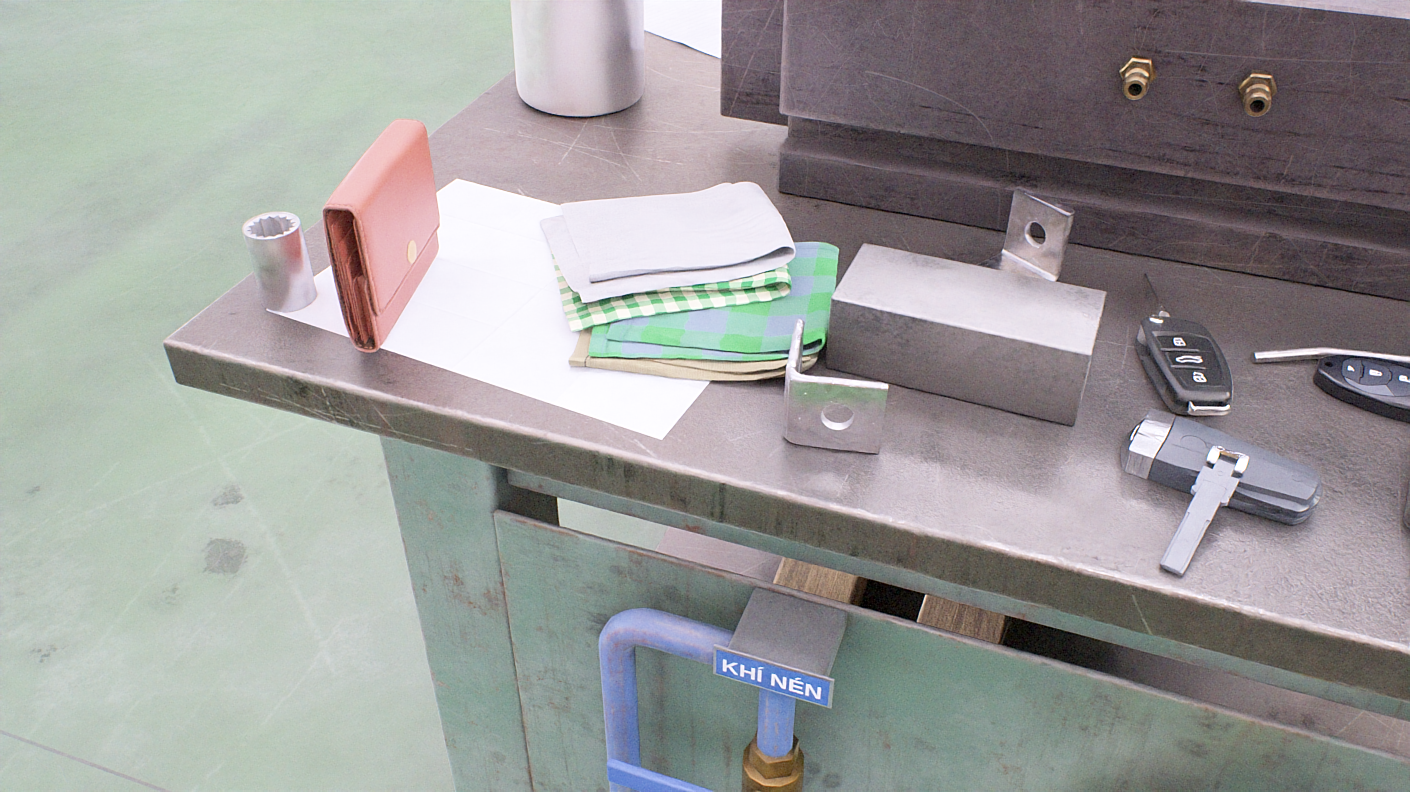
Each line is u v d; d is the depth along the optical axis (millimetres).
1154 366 620
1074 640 1193
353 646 1390
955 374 592
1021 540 521
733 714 762
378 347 626
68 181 2306
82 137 2460
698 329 634
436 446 608
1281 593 497
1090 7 642
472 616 808
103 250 2101
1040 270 690
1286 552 517
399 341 638
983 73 683
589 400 598
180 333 643
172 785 1241
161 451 1667
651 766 830
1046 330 572
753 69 794
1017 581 524
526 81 862
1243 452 547
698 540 1301
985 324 576
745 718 760
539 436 578
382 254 609
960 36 675
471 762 924
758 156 819
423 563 792
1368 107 624
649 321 640
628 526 1554
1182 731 632
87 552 1510
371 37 2922
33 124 2507
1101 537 523
